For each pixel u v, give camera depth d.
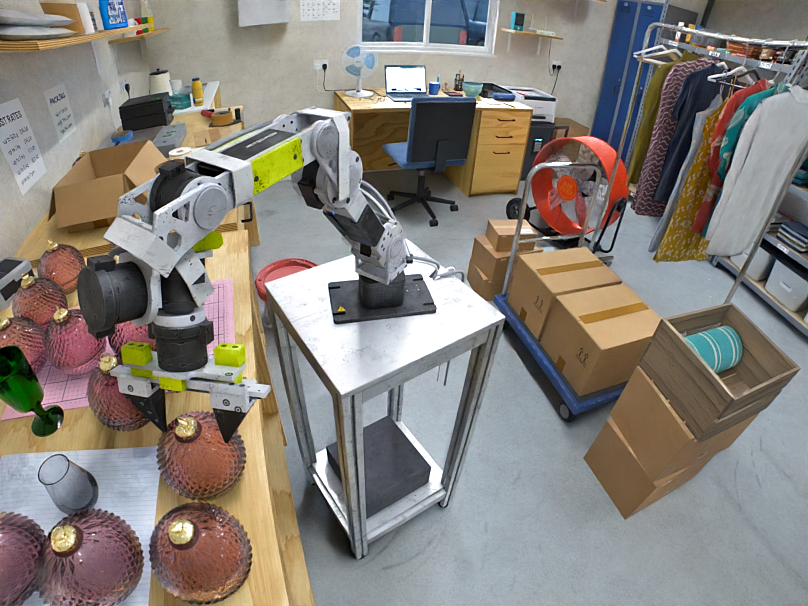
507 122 3.034
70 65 1.353
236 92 2.925
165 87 2.109
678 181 1.589
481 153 3.143
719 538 1.281
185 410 0.629
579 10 3.207
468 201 3.322
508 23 3.162
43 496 0.476
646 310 1.651
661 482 1.228
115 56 1.855
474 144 3.109
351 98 2.910
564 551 1.296
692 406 1.077
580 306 1.647
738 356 1.198
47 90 1.183
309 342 0.795
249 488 0.539
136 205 0.380
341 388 0.715
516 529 1.366
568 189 2.613
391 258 0.789
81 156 1.234
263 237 2.761
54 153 1.243
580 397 1.625
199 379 0.437
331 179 0.544
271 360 1.928
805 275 2.176
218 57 2.710
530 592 1.188
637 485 1.304
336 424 0.804
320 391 1.808
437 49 3.204
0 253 0.914
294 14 2.687
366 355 0.777
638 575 1.206
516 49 3.336
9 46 0.703
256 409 0.643
